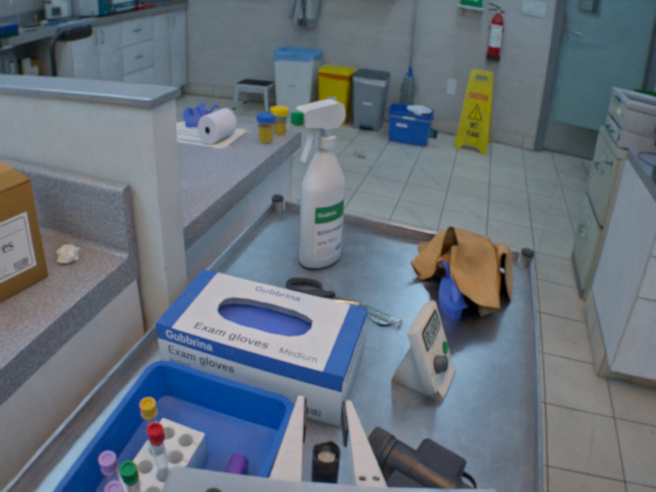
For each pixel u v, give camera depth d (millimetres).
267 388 564
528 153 4374
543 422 1725
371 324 717
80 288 672
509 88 4328
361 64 4704
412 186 3517
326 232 810
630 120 2053
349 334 583
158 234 744
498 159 4157
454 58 4395
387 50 4570
